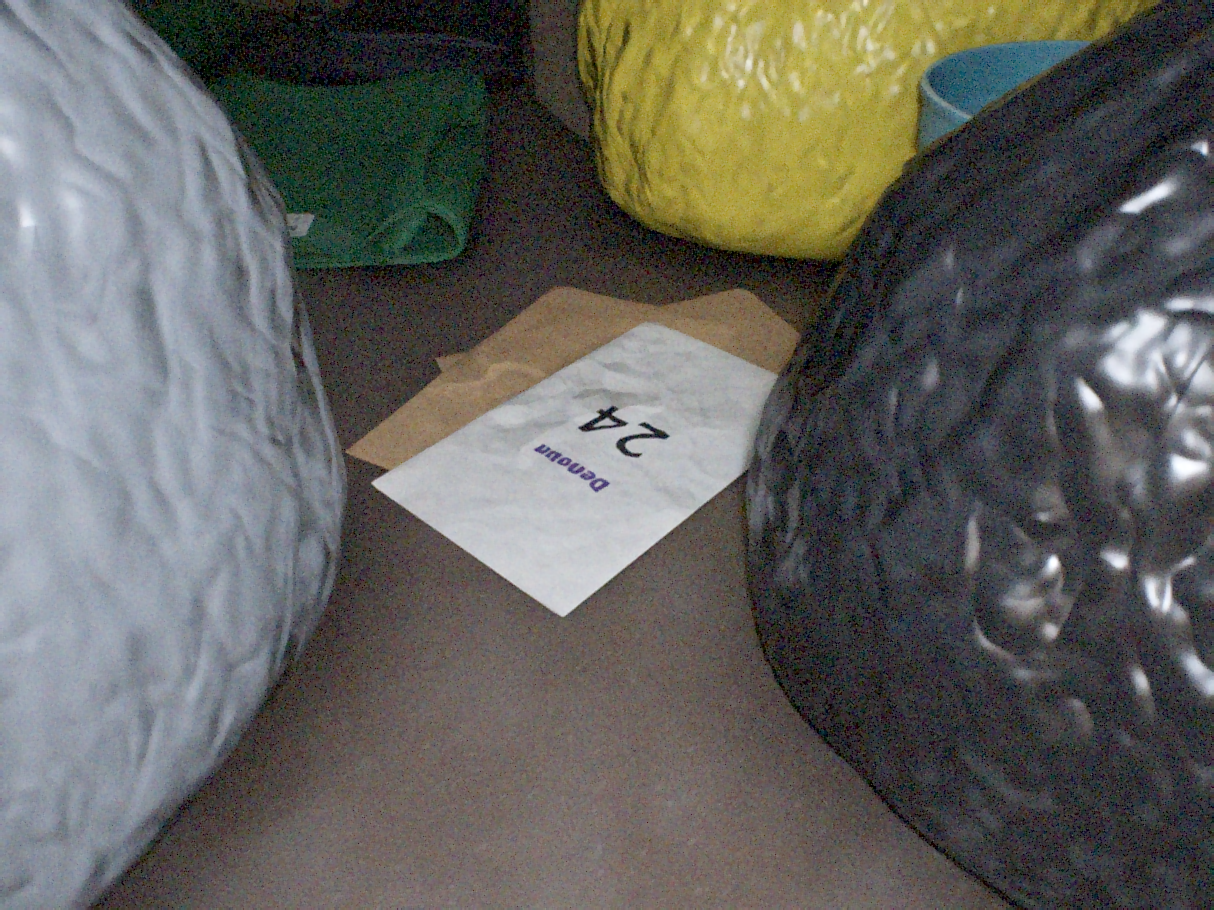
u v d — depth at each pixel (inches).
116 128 10.24
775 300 25.21
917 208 10.79
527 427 20.47
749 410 20.84
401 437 20.44
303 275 27.24
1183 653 8.56
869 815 12.96
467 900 12.15
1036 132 10.14
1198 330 8.06
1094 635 9.12
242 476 11.92
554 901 12.10
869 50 21.72
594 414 20.81
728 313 24.60
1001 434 9.44
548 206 30.96
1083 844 9.71
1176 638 8.59
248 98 34.25
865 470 10.80
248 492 12.03
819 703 12.80
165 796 11.63
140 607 10.56
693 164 24.54
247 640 12.44
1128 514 8.69
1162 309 8.26
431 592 16.67
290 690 14.99
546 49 37.71
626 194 27.38
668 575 16.85
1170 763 8.73
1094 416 8.66
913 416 10.24
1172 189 8.40
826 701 12.66
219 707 12.15
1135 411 8.37
